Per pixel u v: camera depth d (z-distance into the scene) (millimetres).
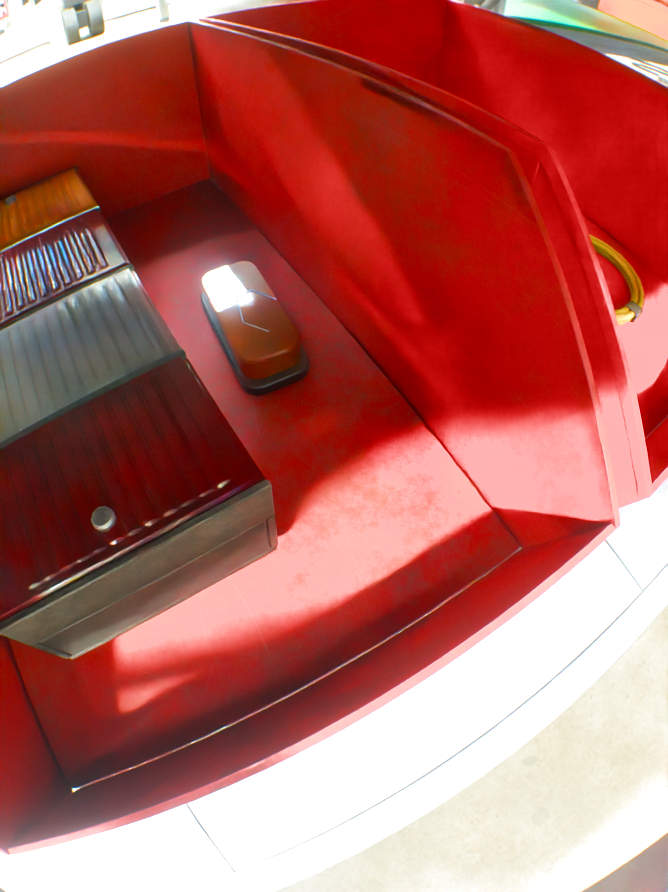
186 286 377
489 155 155
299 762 218
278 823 199
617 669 300
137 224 427
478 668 245
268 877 180
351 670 223
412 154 192
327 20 369
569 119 390
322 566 266
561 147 423
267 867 184
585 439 187
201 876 178
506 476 256
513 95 428
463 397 260
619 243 432
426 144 180
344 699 177
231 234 412
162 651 239
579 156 410
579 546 193
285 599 256
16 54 1653
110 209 432
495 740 223
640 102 308
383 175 219
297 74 227
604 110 348
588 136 385
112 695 223
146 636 242
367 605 256
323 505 285
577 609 260
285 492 288
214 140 402
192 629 246
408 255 239
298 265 377
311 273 362
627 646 246
